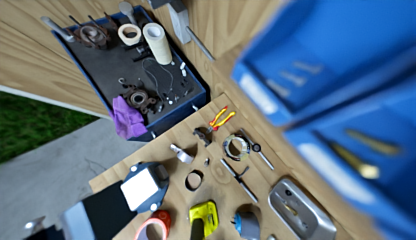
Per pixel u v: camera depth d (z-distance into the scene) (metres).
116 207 0.303
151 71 0.618
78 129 1.338
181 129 0.494
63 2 0.597
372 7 0.141
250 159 0.478
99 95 0.556
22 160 1.250
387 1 0.135
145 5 0.738
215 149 0.480
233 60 0.188
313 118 0.139
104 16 0.682
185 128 0.496
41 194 1.187
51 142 1.296
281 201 0.445
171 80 0.611
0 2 0.550
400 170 0.152
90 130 1.340
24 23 0.599
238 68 0.155
